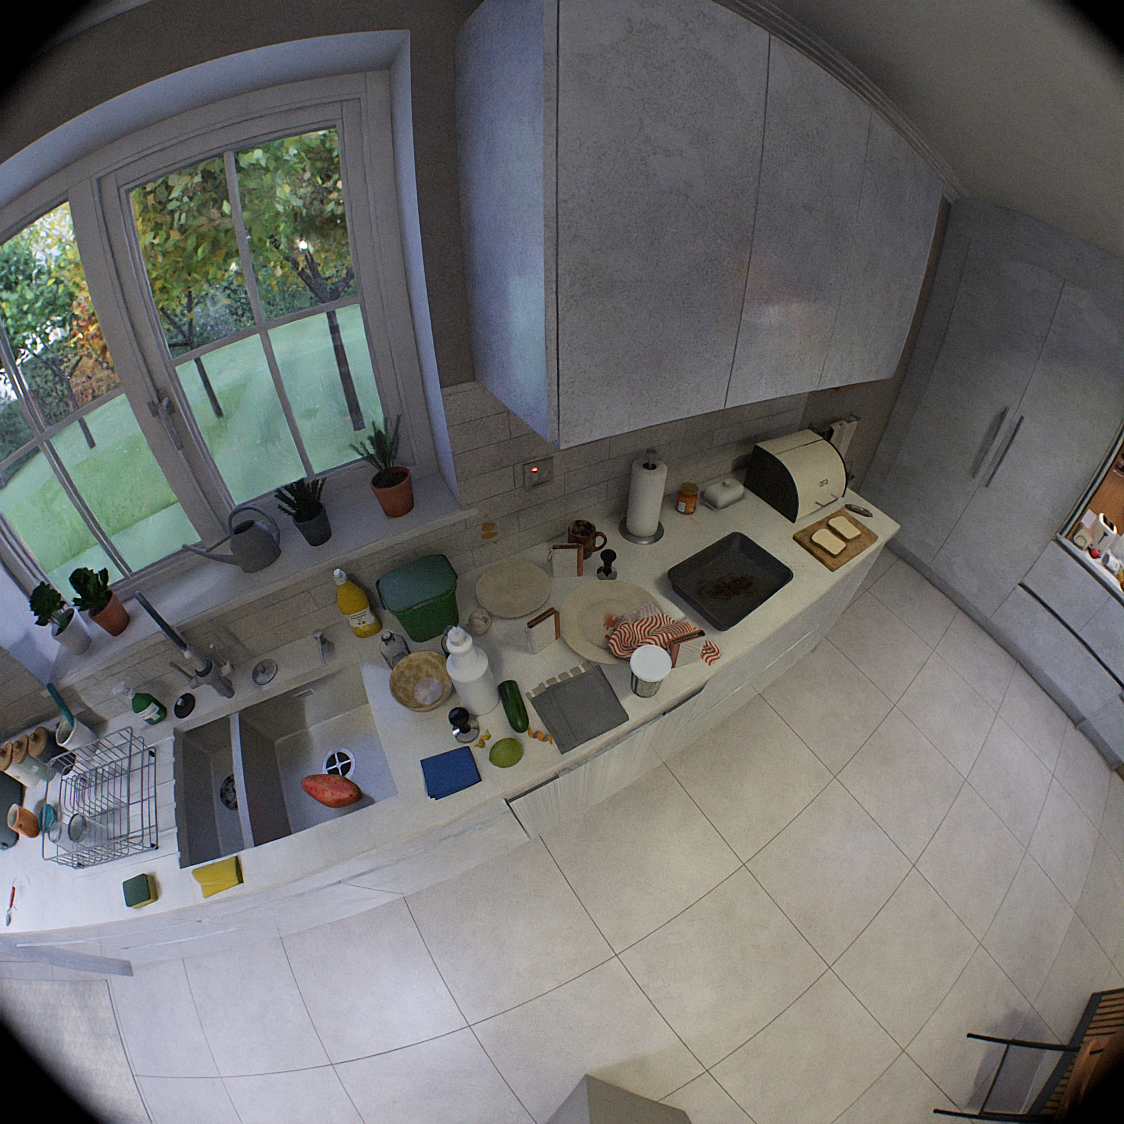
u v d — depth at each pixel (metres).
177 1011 0.531
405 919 1.123
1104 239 0.554
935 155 0.873
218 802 0.763
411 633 0.967
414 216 0.600
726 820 1.443
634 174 0.420
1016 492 1.631
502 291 0.586
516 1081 0.692
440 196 0.571
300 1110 0.411
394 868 0.837
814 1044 0.704
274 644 0.950
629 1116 0.497
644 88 0.332
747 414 1.430
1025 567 1.678
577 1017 0.895
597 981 0.999
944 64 0.308
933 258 1.478
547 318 0.511
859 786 1.480
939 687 1.801
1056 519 1.427
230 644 0.865
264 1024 0.657
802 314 0.754
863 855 1.248
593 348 0.578
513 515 1.154
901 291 0.901
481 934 1.116
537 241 0.447
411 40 0.330
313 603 0.956
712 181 0.469
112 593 0.674
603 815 1.481
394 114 0.510
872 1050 0.612
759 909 1.160
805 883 1.209
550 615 0.950
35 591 0.484
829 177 0.539
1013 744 1.457
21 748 0.425
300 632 0.981
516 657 0.987
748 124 0.414
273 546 0.895
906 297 0.935
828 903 1.130
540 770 0.787
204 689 0.839
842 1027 0.728
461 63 0.381
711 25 0.273
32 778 0.449
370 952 1.002
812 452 1.415
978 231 1.217
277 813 0.789
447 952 1.050
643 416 0.714
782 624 1.080
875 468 2.528
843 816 1.391
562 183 0.393
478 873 1.291
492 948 1.079
